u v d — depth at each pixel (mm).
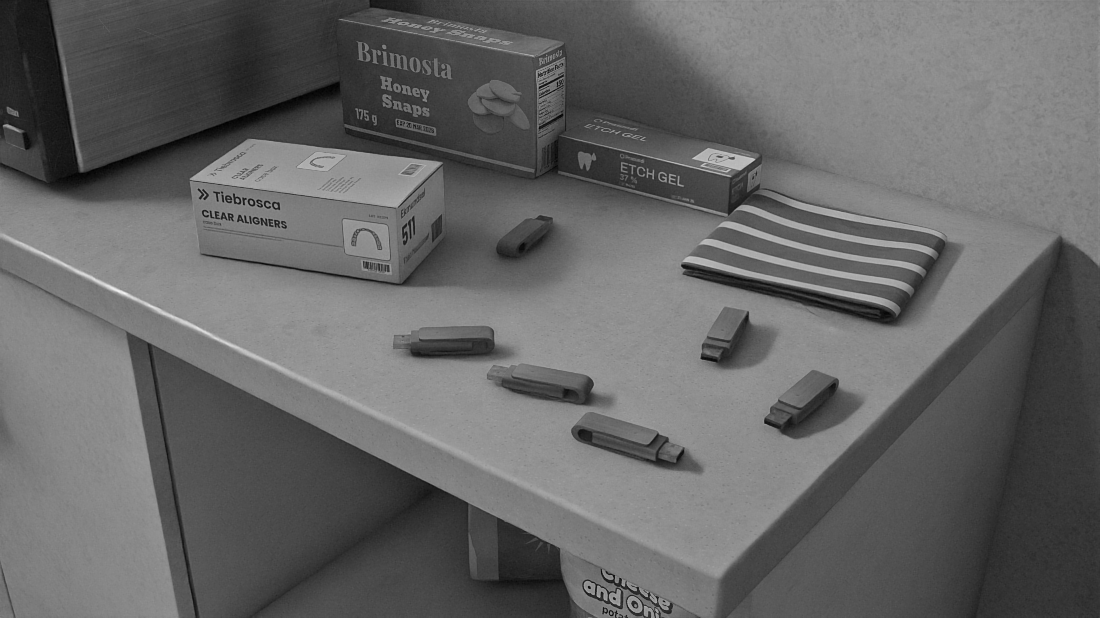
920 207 1059
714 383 817
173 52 1121
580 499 711
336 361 841
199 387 1070
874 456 792
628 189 1082
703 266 940
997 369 991
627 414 786
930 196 1077
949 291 928
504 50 1068
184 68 1136
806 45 1095
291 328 879
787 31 1101
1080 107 970
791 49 1105
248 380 861
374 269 934
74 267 961
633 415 785
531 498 724
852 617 878
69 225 1026
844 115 1098
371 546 1301
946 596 1086
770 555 698
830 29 1075
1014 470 1127
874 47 1057
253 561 1189
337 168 965
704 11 1145
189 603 1140
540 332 875
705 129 1193
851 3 1054
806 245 978
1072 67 962
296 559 1237
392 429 781
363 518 1302
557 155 1126
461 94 1107
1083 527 1105
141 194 1081
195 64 1144
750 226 997
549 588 1245
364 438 803
